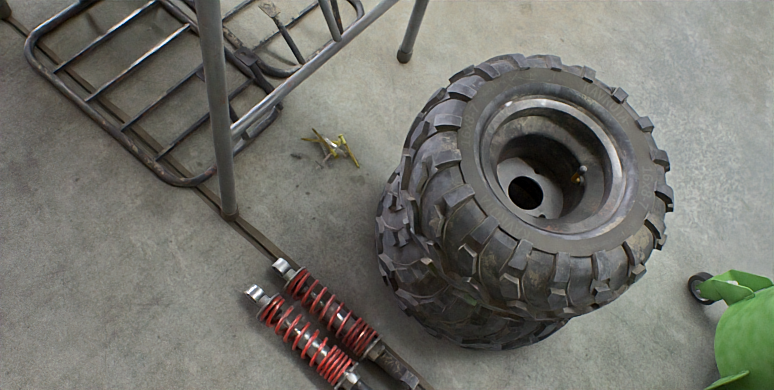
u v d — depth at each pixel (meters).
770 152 1.414
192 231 1.098
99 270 1.044
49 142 1.110
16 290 1.008
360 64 1.296
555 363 1.131
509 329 0.969
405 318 1.110
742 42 1.529
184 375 1.007
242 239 1.109
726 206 1.334
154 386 0.993
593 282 0.799
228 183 0.984
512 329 0.969
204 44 0.677
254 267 1.094
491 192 0.805
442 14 1.386
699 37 1.509
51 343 0.989
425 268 0.956
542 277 0.787
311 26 1.308
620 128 0.882
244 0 1.302
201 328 1.039
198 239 1.095
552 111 0.898
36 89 1.143
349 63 1.291
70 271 1.035
